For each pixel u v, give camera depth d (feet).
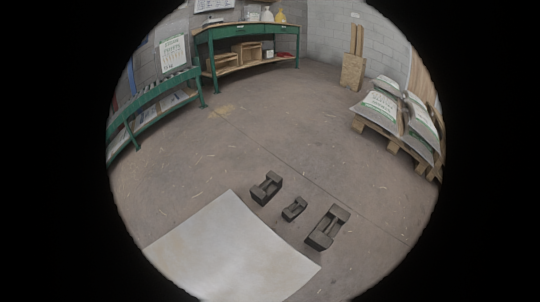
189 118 3.978
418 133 1.990
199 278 0.975
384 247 1.333
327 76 6.958
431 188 1.806
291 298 0.999
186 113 4.233
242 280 1.083
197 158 2.801
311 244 1.534
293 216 1.802
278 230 1.832
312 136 3.281
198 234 1.483
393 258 1.068
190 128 3.587
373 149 2.965
